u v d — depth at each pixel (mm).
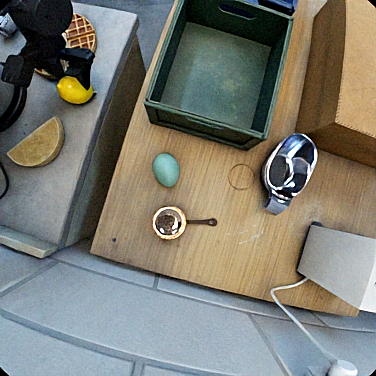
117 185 530
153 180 535
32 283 353
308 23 569
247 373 289
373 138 391
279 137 556
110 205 528
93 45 477
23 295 312
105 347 269
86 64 365
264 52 546
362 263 348
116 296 409
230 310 488
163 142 538
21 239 434
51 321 281
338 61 404
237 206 546
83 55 352
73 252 551
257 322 460
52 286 368
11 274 352
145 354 278
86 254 567
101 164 604
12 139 478
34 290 336
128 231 529
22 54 315
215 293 563
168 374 252
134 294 438
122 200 530
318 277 445
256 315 492
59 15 267
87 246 628
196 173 541
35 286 348
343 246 405
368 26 395
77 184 493
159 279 552
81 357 236
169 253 534
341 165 564
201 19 517
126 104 652
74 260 507
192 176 541
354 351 398
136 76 656
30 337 235
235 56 541
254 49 545
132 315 363
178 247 535
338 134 424
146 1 1411
